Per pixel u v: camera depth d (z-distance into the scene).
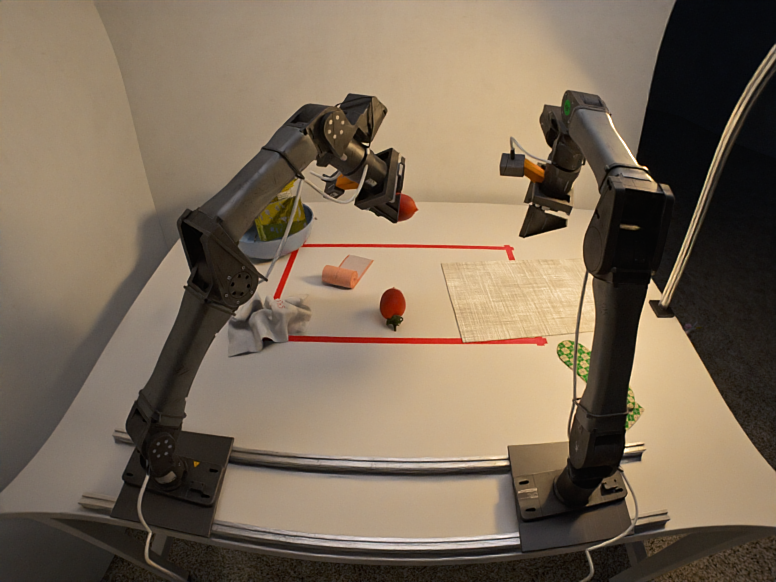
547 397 0.737
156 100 1.131
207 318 0.501
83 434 0.634
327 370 0.795
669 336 0.851
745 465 0.576
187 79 1.096
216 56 1.056
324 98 1.169
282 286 1.001
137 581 0.986
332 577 1.061
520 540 0.506
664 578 0.989
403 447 0.664
